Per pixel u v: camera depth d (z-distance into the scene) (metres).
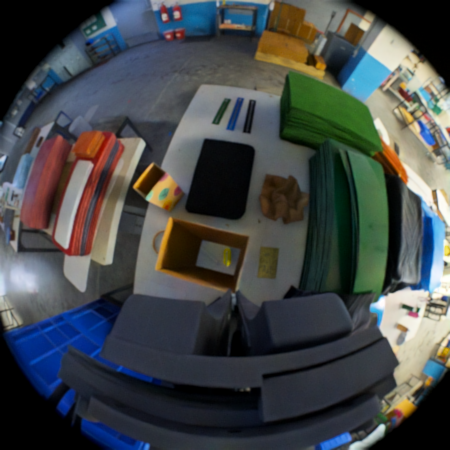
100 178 0.409
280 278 0.454
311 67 1.382
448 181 1.615
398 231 0.341
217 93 0.519
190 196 0.432
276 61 1.473
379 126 0.914
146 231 0.455
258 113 0.512
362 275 0.288
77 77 1.526
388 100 1.648
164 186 0.341
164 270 0.135
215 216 0.460
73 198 0.345
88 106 1.355
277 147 0.497
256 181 0.481
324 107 0.340
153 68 1.441
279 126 0.508
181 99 1.354
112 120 0.756
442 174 1.589
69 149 0.457
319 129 0.392
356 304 0.290
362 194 0.298
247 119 0.505
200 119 0.501
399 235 0.335
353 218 0.316
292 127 0.425
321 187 0.405
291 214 0.442
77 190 0.348
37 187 0.317
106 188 0.457
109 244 0.454
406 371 1.027
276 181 0.471
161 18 0.967
